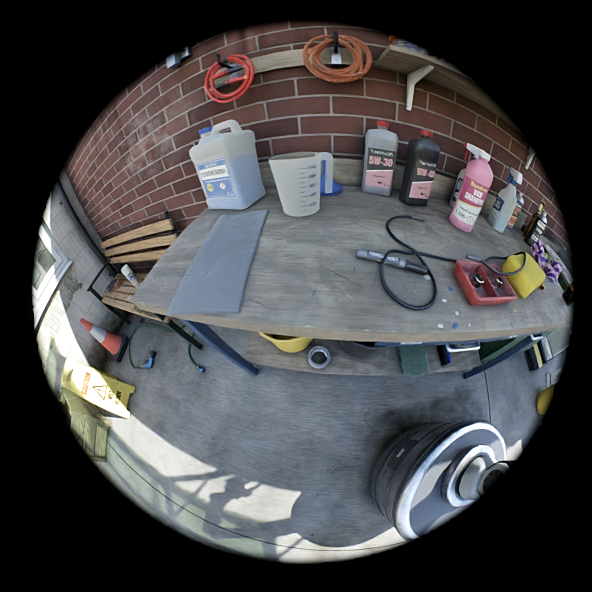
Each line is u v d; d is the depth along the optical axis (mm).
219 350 640
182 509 346
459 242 340
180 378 972
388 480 391
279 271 309
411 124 354
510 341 540
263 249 353
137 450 559
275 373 1000
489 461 167
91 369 616
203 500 441
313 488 553
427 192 421
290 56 214
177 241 430
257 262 329
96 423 477
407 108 306
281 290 282
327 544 265
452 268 286
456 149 357
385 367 816
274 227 404
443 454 313
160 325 1256
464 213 339
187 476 538
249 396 913
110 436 543
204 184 459
